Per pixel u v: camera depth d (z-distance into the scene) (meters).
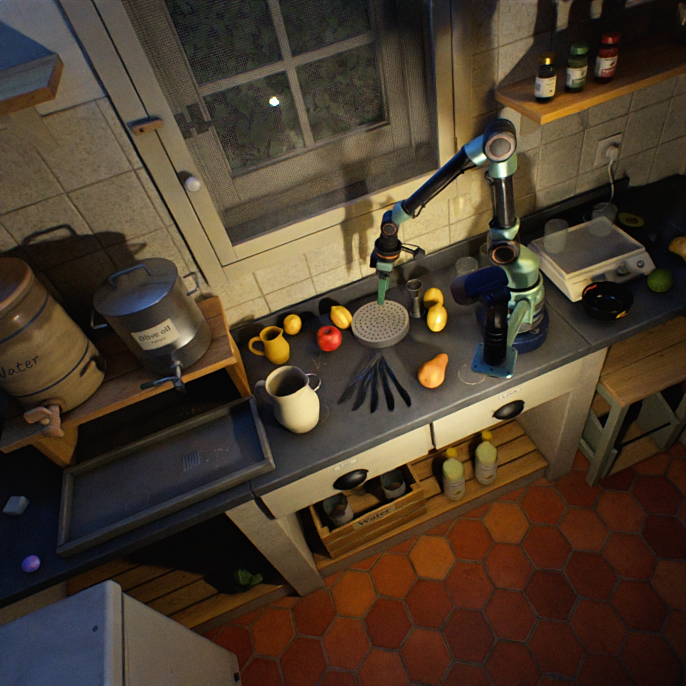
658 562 1.654
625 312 1.254
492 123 0.949
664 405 1.742
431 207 1.424
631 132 1.501
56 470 1.301
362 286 1.504
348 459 1.238
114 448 1.315
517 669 1.527
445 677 1.547
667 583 1.608
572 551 1.726
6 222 1.054
